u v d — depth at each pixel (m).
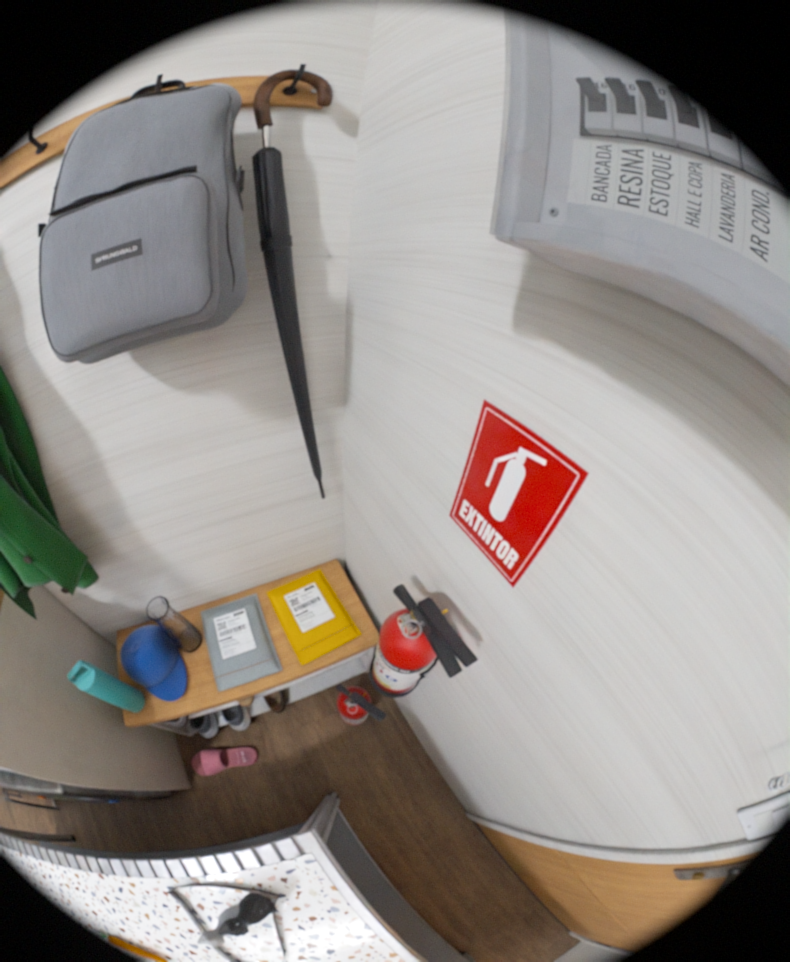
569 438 0.218
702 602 0.131
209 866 0.187
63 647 0.446
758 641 0.082
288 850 0.245
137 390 0.391
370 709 0.706
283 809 0.683
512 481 0.288
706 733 0.107
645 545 0.175
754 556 0.091
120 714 0.555
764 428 0.074
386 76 0.122
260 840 0.467
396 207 0.276
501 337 0.243
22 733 0.173
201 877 0.163
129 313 0.186
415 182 0.229
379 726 0.963
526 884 0.411
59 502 0.399
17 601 0.275
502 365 0.254
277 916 0.138
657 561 0.167
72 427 0.348
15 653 0.264
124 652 0.562
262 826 0.617
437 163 0.190
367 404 0.533
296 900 0.172
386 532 0.626
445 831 0.652
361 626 0.822
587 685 0.245
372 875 0.420
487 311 0.243
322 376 0.565
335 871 0.226
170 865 0.161
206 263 0.203
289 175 0.272
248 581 0.854
